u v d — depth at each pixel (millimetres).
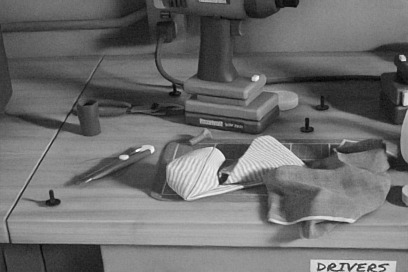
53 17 1609
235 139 1290
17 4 1603
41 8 1601
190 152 1183
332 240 1097
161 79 1511
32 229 1155
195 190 1142
